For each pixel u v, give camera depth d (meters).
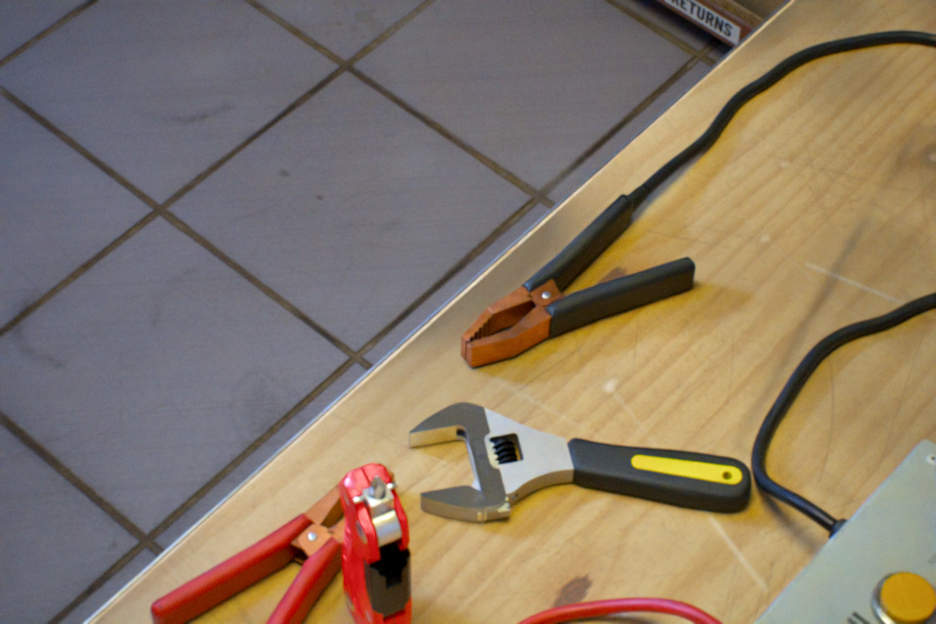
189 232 2.260
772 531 0.995
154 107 2.372
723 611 0.966
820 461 1.021
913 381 1.054
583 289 1.057
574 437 1.025
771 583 0.977
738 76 1.184
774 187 1.132
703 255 1.100
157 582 0.965
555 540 0.987
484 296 1.077
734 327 1.071
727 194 1.128
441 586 0.969
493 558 0.980
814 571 0.892
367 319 2.192
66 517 2.027
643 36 2.473
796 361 1.059
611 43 2.463
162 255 2.236
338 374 2.148
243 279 2.220
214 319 2.185
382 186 2.309
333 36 2.453
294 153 2.335
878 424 1.036
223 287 2.212
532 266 1.091
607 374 1.049
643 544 0.987
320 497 0.997
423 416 1.029
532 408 1.035
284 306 2.201
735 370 1.054
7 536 2.011
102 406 2.110
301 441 1.017
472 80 2.417
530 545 0.985
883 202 1.129
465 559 0.979
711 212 1.120
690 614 0.926
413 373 1.045
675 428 1.030
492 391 1.040
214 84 2.398
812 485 1.012
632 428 1.029
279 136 2.351
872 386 1.051
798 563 0.984
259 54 2.431
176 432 2.094
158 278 2.217
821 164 1.144
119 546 2.009
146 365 2.144
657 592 0.971
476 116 2.381
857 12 1.221
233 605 0.959
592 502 1.001
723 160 1.144
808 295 1.086
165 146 2.335
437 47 2.448
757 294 1.085
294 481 1.002
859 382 1.052
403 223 2.277
